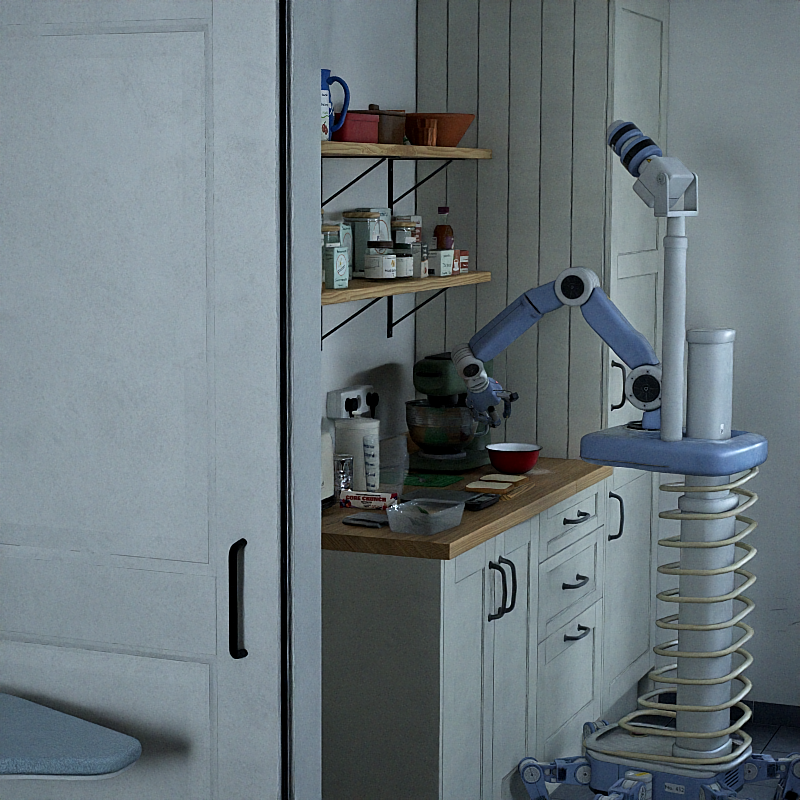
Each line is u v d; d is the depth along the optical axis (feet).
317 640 10.009
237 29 9.288
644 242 18.347
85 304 9.816
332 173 16.059
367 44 16.615
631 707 19.417
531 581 15.457
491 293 17.646
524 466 16.462
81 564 9.990
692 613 14.790
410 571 13.557
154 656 9.906
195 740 9.856
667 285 14.289
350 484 15.159
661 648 15.039
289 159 9.447
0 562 10.192
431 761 13.658
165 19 9.439
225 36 9.318
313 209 9.689
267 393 9.445
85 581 9.992
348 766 13.928
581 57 17.059
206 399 9.620
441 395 16.586
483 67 17.432
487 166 17.524
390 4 17.055
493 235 17.575
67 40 9.707
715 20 18.603
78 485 9.956
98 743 8.966
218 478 9.608
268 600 9.573
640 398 14.919
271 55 9.231
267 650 9.607
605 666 17.724
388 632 13.679
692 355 14.627
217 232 9.455
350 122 14.898
